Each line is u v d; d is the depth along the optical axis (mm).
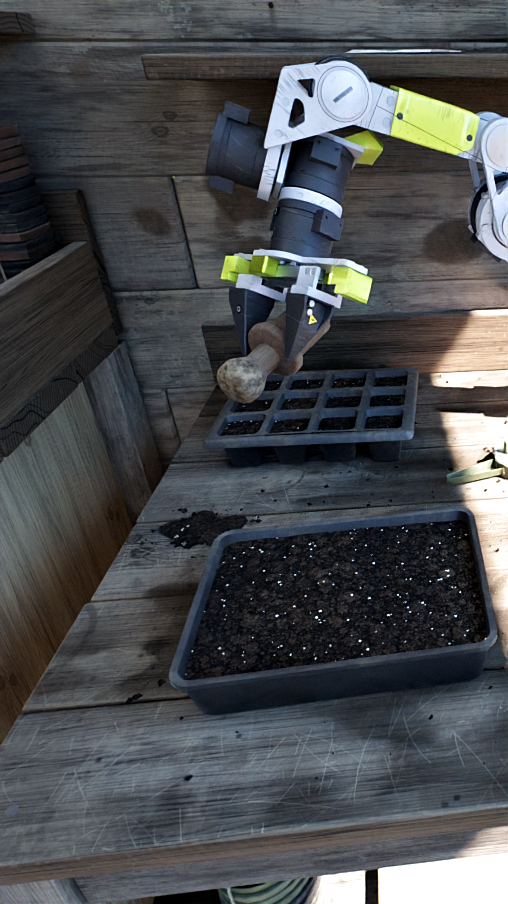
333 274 593
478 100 866
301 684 487
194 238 910
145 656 547
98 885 463
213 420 889
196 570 637
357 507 726
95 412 930
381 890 829
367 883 862
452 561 585
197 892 1129
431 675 507
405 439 762
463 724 492
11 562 737
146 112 831
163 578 628
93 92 815
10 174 760
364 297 600
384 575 571
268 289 646
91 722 494
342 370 902
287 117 569
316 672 474
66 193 836
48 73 801
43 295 757
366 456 812
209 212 896
